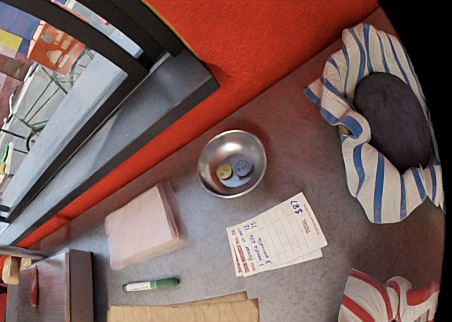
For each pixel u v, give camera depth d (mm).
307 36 92
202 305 258
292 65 142
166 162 372
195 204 304
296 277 148
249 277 205
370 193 55
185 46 216
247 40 146
